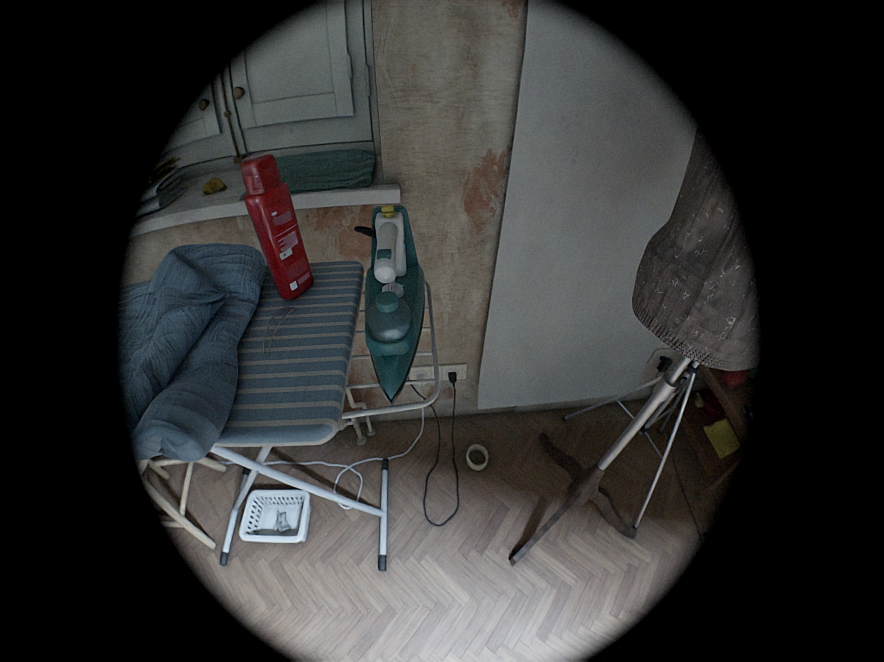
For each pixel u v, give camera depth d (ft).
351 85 2.477
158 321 1.208
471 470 3.900
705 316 1.125
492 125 2.042
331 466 3.898
